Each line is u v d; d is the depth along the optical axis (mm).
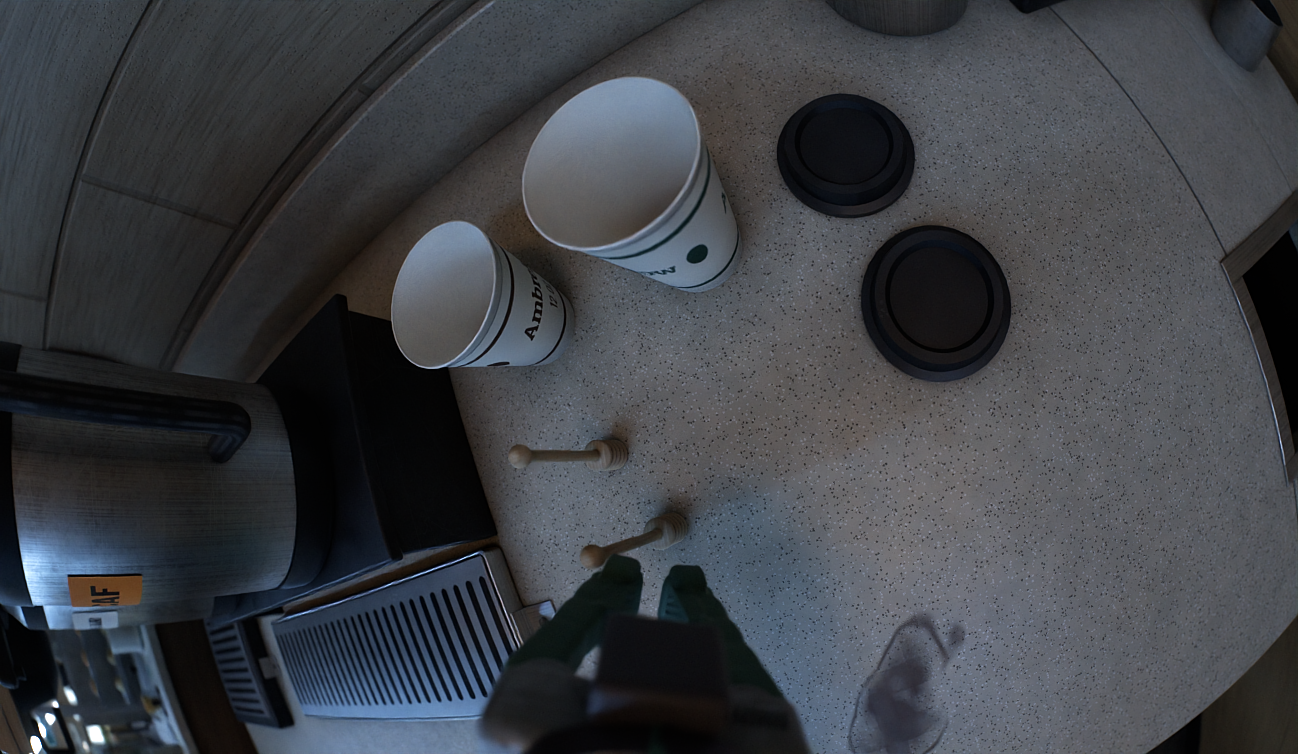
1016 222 269
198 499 214
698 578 224
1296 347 248
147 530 179
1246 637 144
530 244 410
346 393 317
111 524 157
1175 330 214
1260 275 297
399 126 383
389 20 300
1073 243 252
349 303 505
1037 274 262
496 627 356
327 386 328
